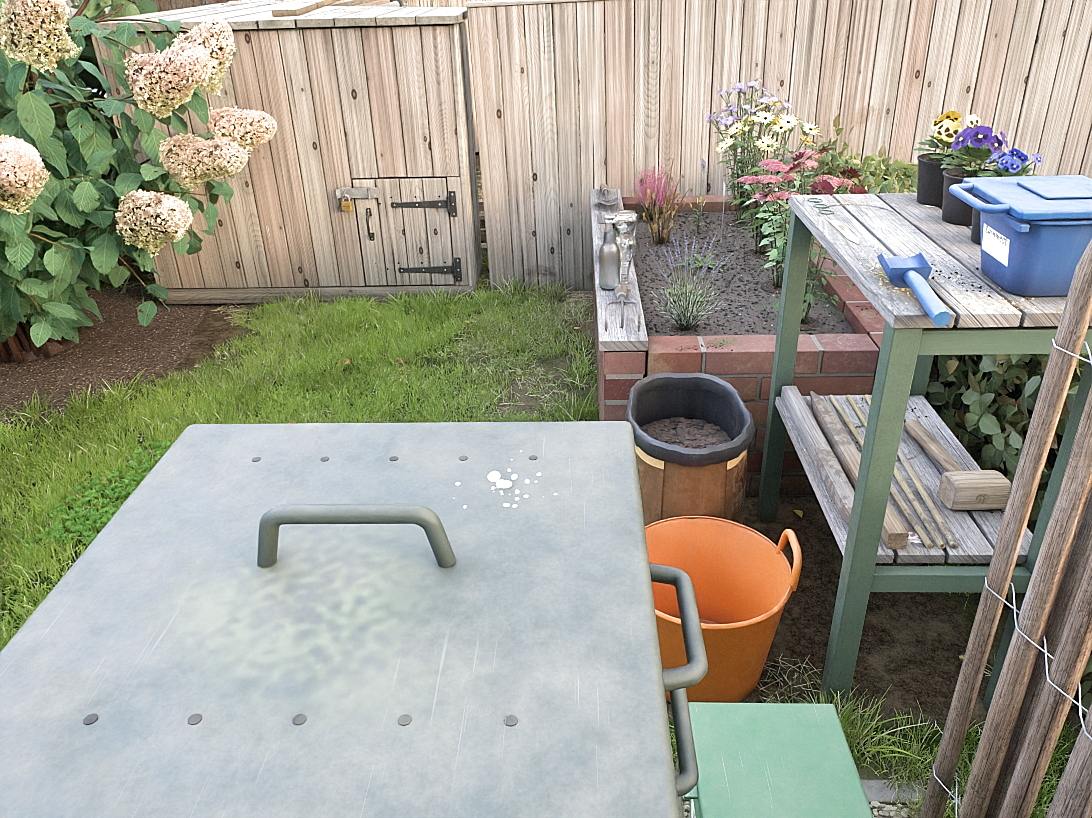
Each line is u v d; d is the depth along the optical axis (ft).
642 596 1.844
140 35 9.927
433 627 1.776
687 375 6.319
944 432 5.808
